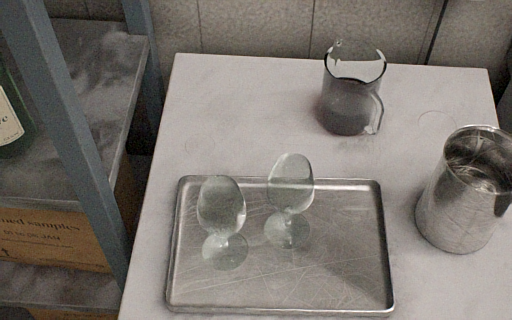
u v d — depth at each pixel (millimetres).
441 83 1022
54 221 1042
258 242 842
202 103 997
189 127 968
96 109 927
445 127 966
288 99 1002
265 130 963
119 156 893
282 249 835
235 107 992
